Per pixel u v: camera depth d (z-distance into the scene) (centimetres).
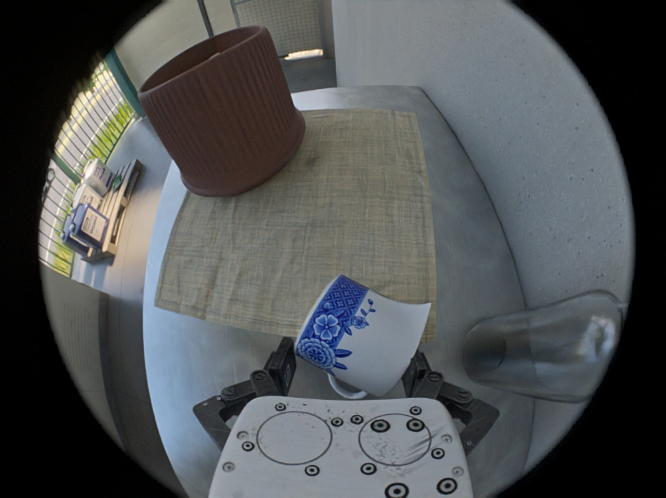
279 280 22.9
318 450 5.8
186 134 16.5
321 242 24.3
